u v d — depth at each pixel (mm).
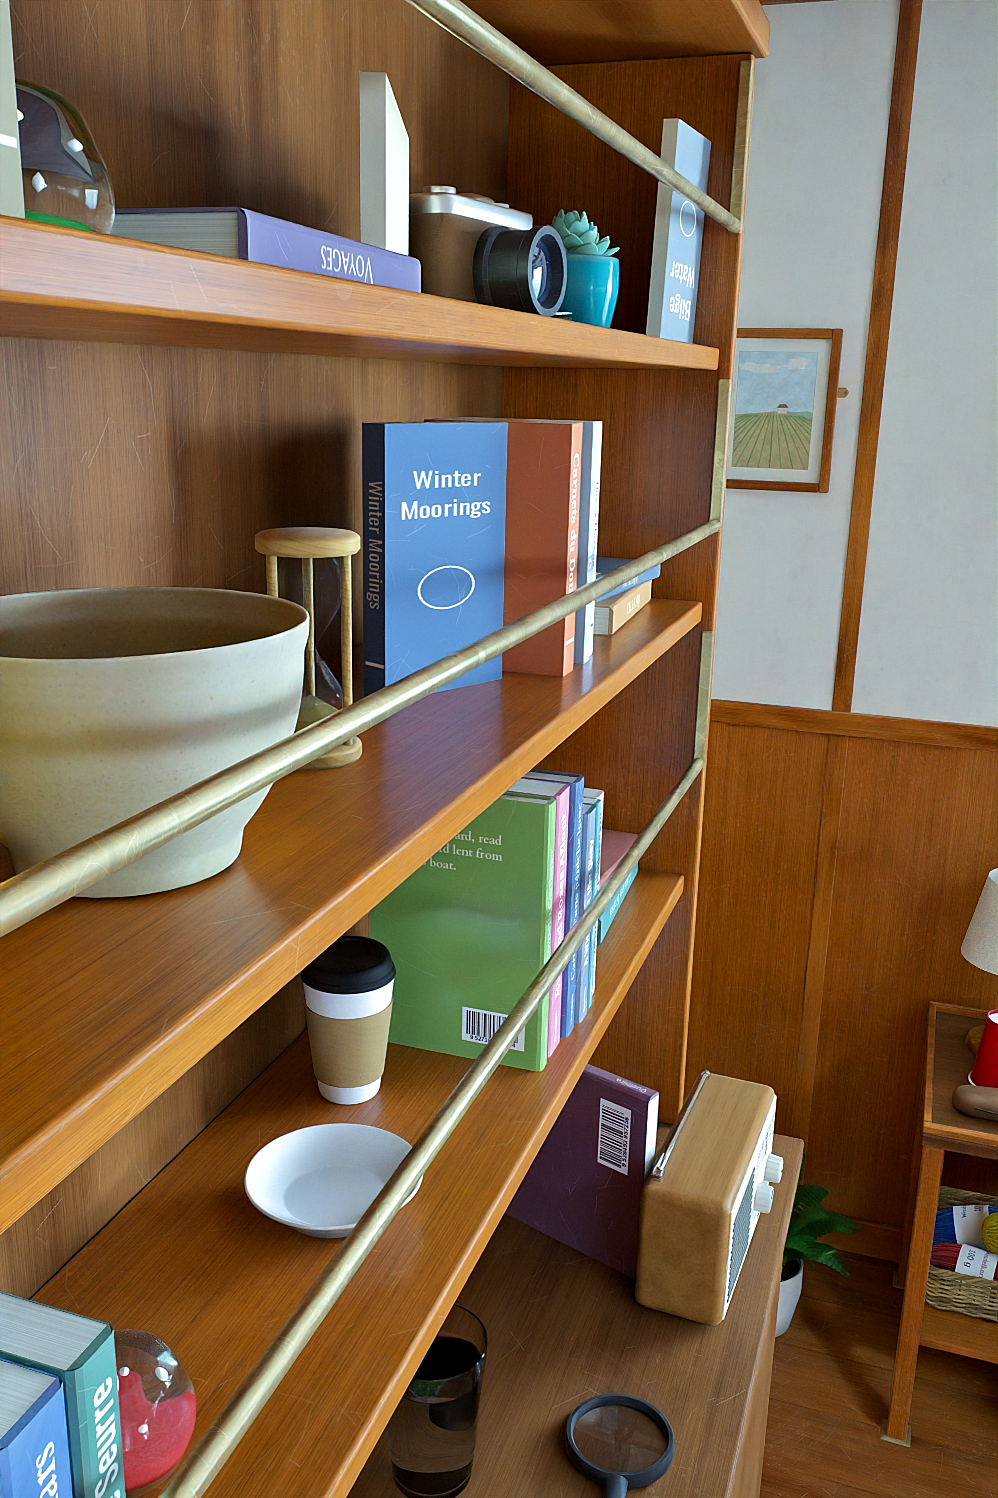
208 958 465
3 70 339
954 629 2116
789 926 2343
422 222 831
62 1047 401
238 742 494
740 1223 1127
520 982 938
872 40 1940
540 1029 944
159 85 699
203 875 529
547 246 872
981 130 1923
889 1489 1927
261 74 795
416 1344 682
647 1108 1128
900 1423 2007
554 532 900
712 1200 1087
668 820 1336
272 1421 628
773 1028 2404
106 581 703
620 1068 1430
